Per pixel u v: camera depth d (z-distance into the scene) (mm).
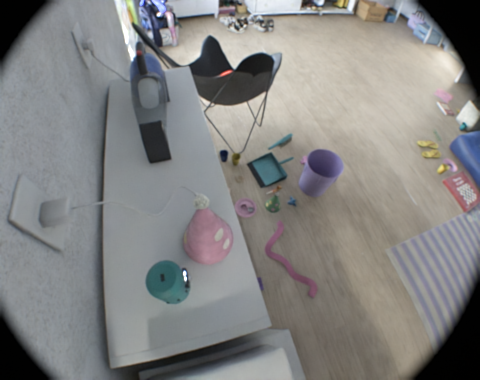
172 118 688
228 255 470
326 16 3485
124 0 1751
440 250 1403
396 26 3546
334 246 1426
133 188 553
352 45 2927
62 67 470
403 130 2026
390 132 2002
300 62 2594
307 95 2247
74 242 398
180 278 358
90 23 710
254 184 1666
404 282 1298
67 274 351
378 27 3405
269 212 1547
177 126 670
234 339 753
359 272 1337
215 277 447
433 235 1457
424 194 1646
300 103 2175
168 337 388
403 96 2329
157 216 514
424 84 2510
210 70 1756
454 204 1601
